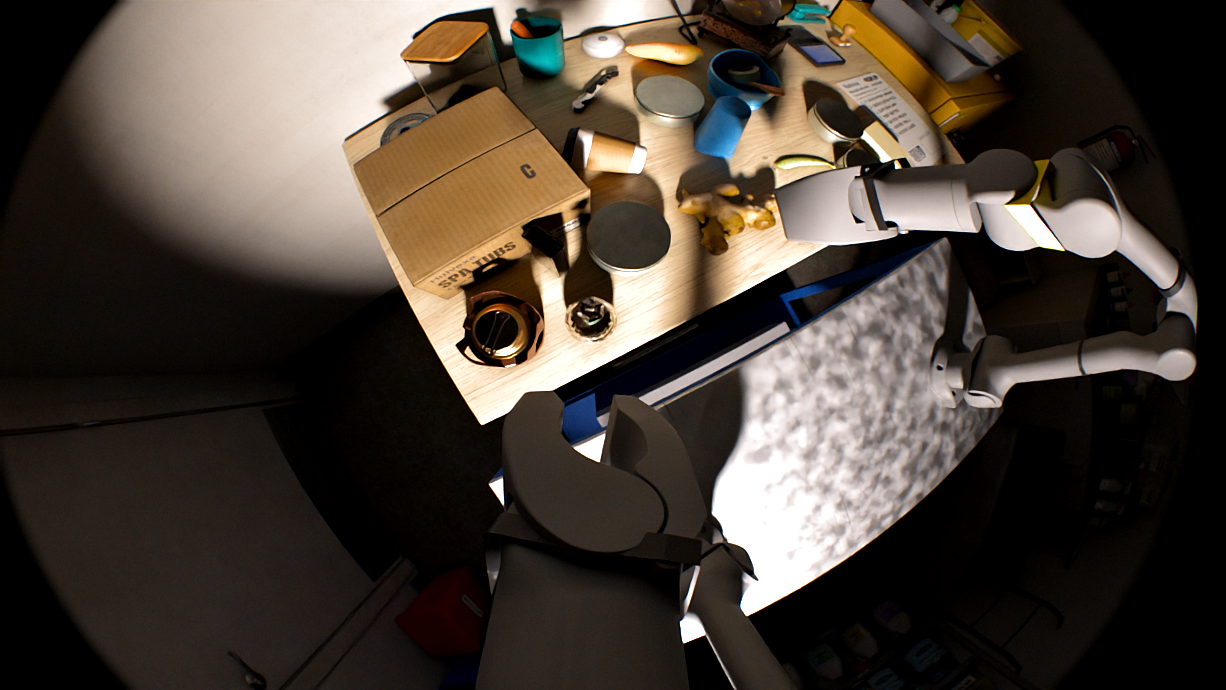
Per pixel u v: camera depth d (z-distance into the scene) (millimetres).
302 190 537
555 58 440
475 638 899
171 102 164
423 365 1317
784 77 487
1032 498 631
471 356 461
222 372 907
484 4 347
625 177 474
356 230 781
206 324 649
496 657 68
